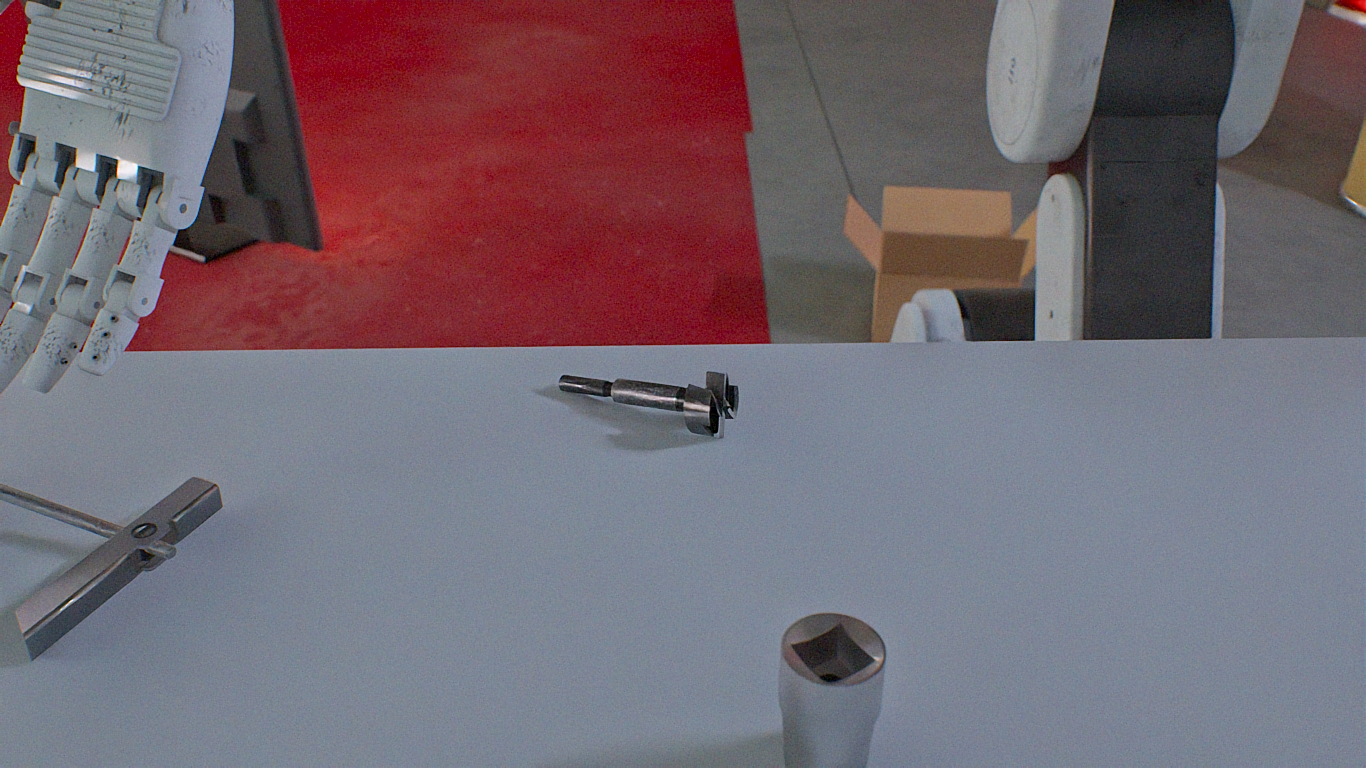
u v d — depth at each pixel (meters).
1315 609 0.389
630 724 0.346
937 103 3.569
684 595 0.398
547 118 3.459
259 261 2.512
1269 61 0.861
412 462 0.473
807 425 0.496
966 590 0.399
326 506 0.446
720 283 2.387
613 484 0.458
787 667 0.305
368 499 0.450
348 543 0.426
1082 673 0.363
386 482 0.461
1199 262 0.900
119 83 0.403
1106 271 0.898
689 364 0.546
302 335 2.193
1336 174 2.955
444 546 0.423
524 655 0.372
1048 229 0.952
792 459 0.473
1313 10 4.741
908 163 3.062
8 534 0.432
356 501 0.449
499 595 0.399
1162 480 0.457
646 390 0.497
